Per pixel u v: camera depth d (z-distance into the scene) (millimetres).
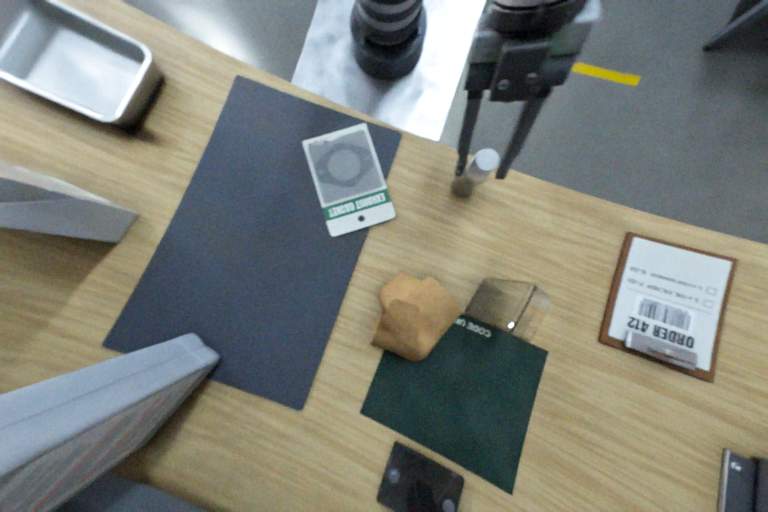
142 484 324
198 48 423
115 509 298
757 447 343
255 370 354
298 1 1474
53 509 268
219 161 395
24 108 410
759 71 1374
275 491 339
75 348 365
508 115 1375
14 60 414
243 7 1470
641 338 348
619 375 352
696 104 1362
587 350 357
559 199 385
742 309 363
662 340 353
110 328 368
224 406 352
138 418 271
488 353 355
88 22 394
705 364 350
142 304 368
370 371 355
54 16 418
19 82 381
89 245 383
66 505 293
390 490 331
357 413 348
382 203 381
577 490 336
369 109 578
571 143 1349
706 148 1332
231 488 340
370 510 335
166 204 391
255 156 396
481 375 351
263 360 355
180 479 343
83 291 375
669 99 1368
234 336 360
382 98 581
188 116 409
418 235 380
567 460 340
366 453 342
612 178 1321
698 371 349
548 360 355
